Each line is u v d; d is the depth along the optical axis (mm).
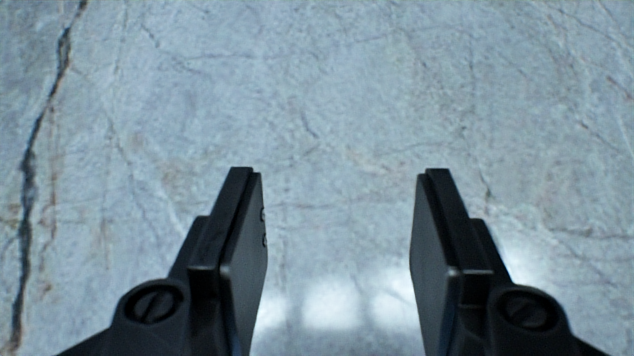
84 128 262
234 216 95
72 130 261
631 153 253
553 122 259
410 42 275
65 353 74
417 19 279
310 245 241
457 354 82
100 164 255
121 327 72
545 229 241
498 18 279
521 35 275
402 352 225
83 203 249
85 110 265
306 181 251
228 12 283
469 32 276
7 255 241
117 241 243
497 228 242
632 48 272
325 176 251
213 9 283
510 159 253
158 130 261
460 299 81
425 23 278
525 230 241
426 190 104
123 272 238
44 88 269
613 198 246
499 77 267
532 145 255
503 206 245
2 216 248
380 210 246
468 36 275
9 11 285
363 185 250
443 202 97
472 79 267
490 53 272
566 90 264
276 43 276
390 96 265
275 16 281
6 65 274
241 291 92
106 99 267
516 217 244
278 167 253
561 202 245
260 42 276
